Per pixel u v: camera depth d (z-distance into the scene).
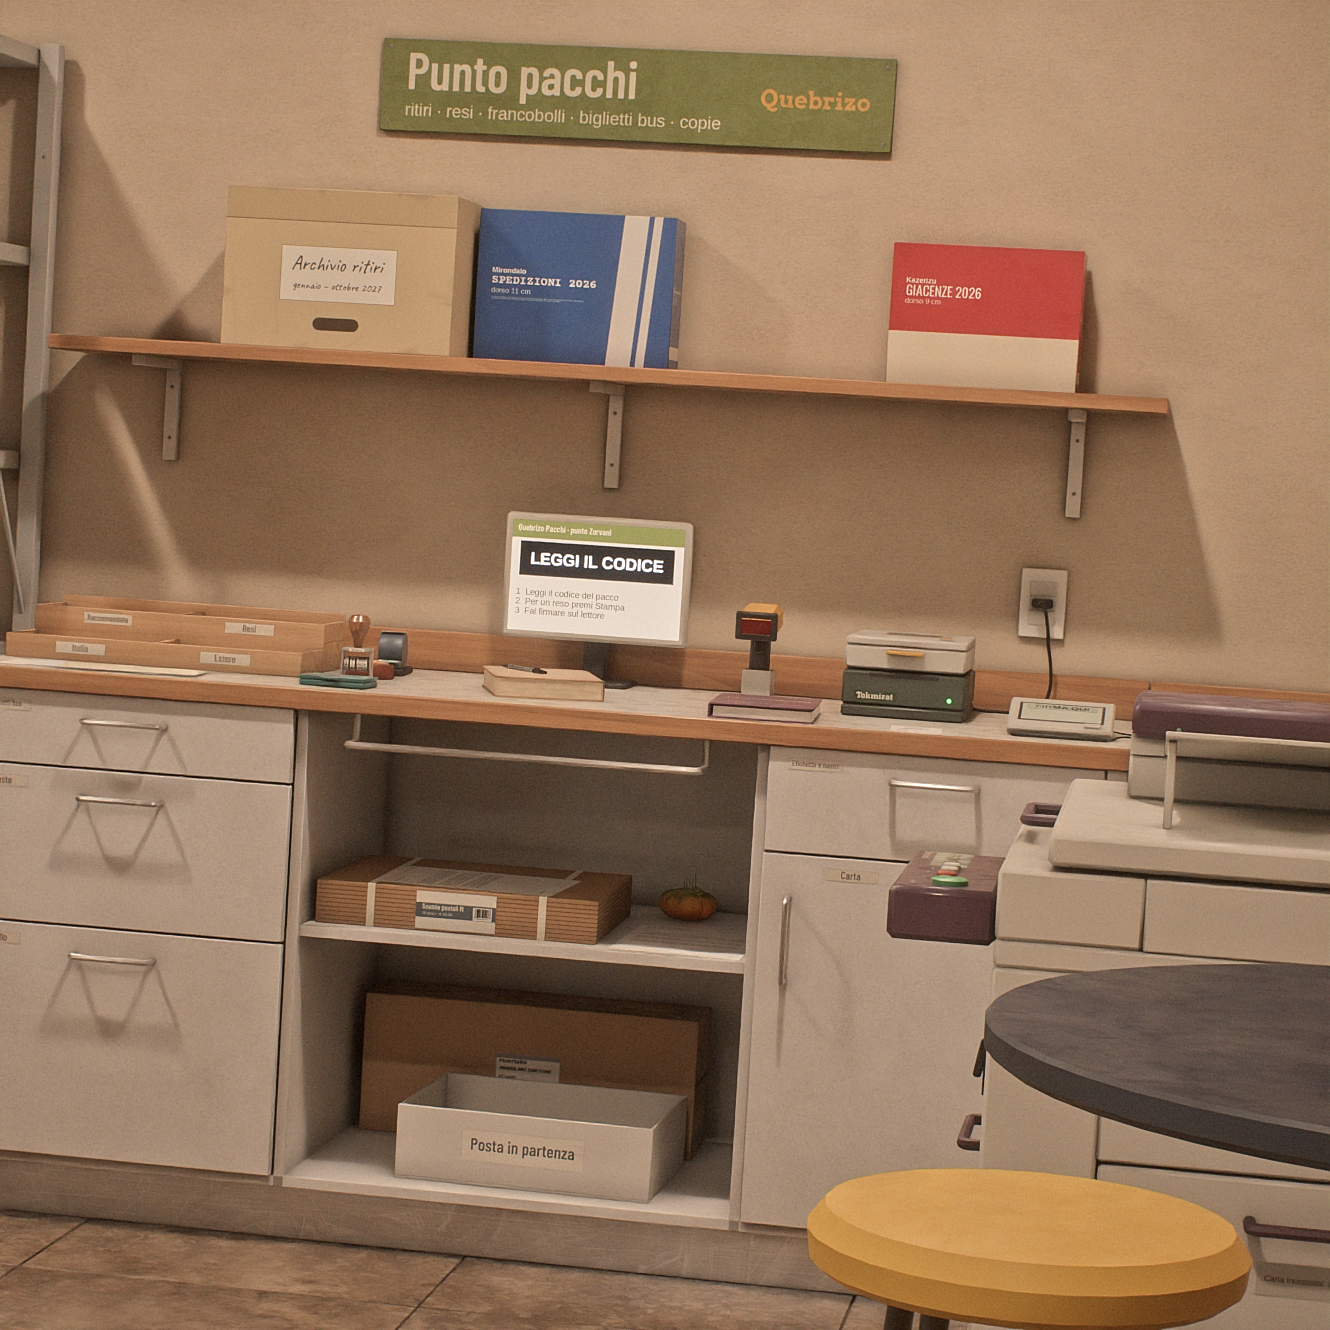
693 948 5.239
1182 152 5.536
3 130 5.861
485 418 5.750
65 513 5.881
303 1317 4.844
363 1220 5.295
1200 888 2.930
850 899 5.068
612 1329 4.883
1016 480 5.610
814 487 5.665
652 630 5.614
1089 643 5.605
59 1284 4.944
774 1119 5.105
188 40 5.798
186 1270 5.072
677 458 5.700
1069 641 5.610
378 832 5.725
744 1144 5.116
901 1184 2.521
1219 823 3.130
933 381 5.517
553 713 5.117
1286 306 5.522
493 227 5.598
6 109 5.858
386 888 5.262
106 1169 5.359
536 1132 5.246
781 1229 5.133
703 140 5.648
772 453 5.674
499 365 5.484
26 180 5.859
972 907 2.983
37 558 5.855
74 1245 5.183
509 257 5.597
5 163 5.864
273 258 5.550
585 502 5.730
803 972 5.085
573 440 5.728
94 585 5.880
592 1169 5.231
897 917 2.994
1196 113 5.529
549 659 5.738
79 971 5.272
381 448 5.783
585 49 5.672
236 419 5.822
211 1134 5.251
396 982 5.745
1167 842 2.940
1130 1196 2.529
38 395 5.817
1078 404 5.336
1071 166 5.566
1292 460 5.535
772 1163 5.109
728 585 5.698
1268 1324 2.941
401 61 5.724
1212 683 5.576
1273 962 2.925
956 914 2.985
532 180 5.714
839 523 5.662
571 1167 5.238
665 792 5.697
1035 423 5.599
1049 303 5.475
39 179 5.795
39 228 5.800
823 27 5.620
